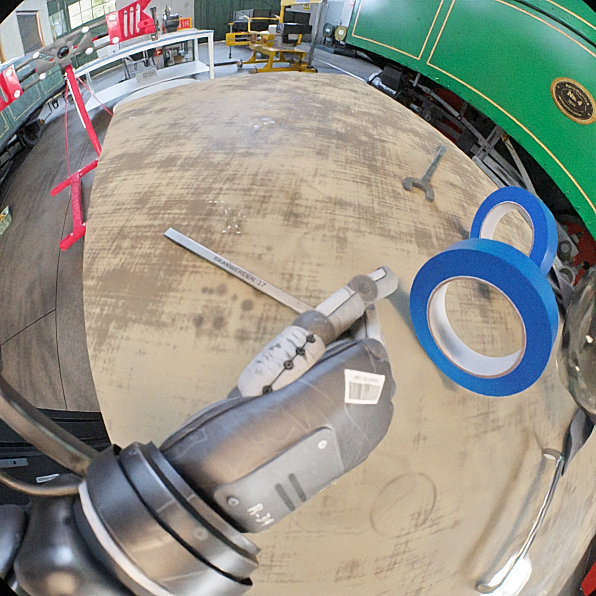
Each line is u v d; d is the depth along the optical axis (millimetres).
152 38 1197
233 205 228
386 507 134
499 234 293
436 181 314
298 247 217
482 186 353
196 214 218
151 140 271
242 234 214
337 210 245
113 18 336
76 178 1101
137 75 1737
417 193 287
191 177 240
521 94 599
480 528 120
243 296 190
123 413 136
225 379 162
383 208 259
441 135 428
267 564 103
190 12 3082
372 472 146
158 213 213
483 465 151
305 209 238
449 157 374
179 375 157
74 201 1014
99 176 230
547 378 200
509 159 1363
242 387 73
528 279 88
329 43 5081
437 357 179
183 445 55
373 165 297
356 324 105
